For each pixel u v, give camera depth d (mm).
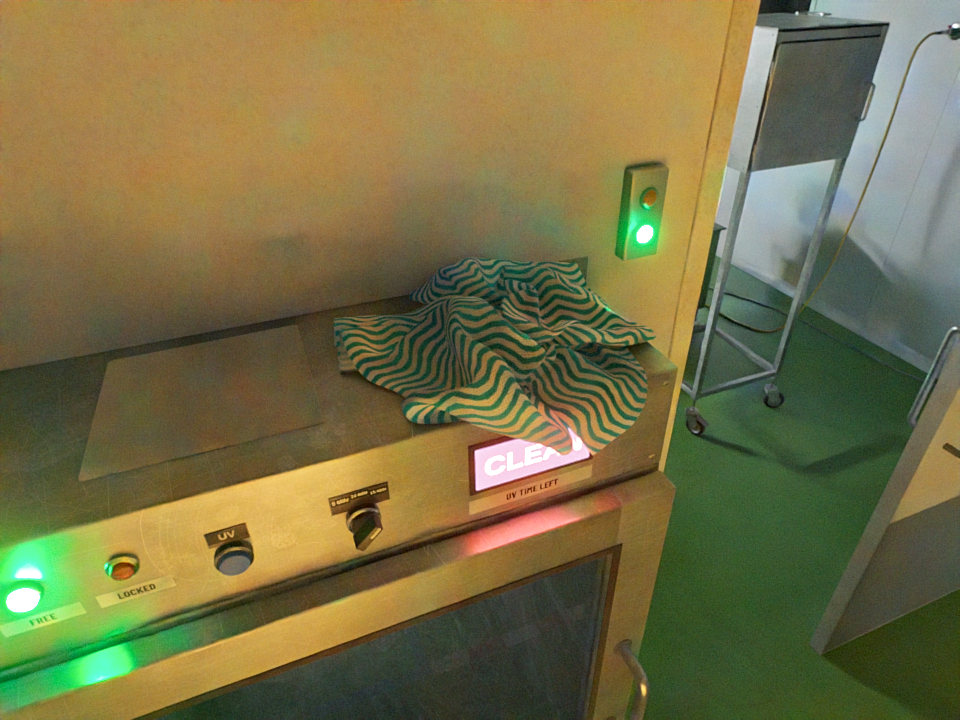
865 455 2847
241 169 549
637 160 703
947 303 3270
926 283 3352
